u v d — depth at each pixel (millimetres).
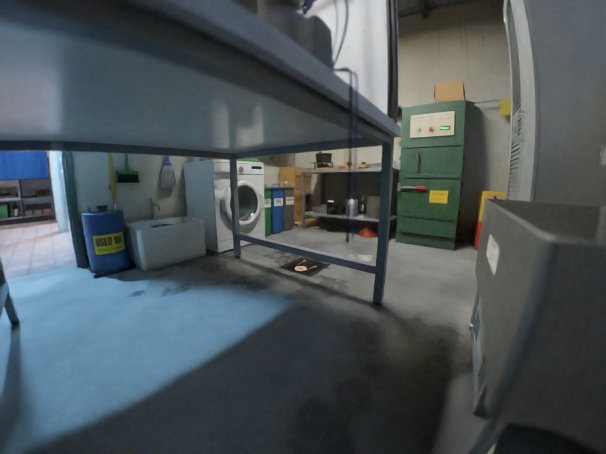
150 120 725
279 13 522
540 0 627
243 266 1714
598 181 631
